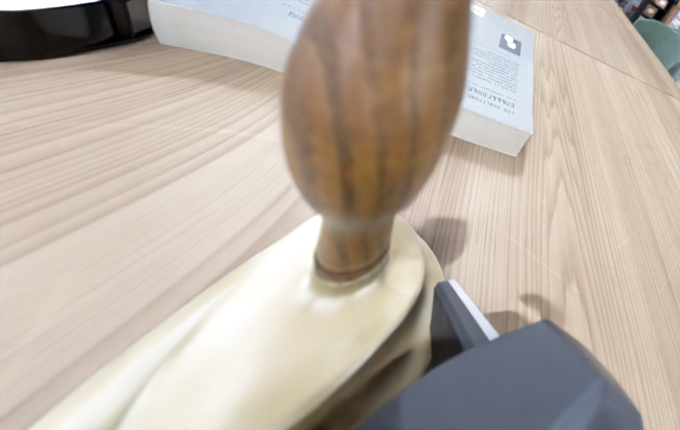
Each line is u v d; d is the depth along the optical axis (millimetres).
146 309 71
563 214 185
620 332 126
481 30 278
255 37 121
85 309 70
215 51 121
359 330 53
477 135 190
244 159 97
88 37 104
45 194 79
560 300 128
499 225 151
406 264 68
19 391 64
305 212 95
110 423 51
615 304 141
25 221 76
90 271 73
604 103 366
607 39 639
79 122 91
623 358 115
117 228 78
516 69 256
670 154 349
